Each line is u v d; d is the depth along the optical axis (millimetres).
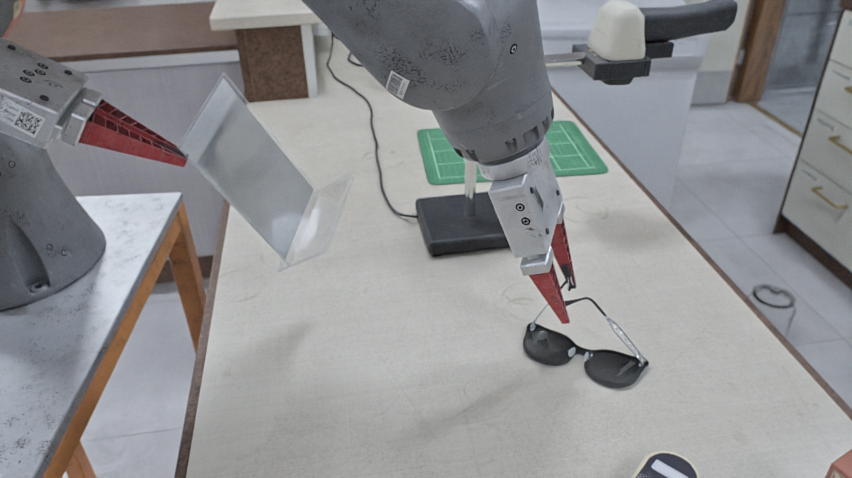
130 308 900
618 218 979
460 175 1098
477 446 637
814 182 2339
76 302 878
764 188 2914
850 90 2084
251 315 810
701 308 802
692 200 2841
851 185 2173
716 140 3333
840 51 2160
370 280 864
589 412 670
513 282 854
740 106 3693
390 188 1071
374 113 1335
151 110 2005
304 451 637
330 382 713
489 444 639
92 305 872
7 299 862
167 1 3196
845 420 654
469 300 825
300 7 1339
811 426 648
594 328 776
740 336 759
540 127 568
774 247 2532
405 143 1213
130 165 2086
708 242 2570
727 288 834
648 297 822
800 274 2385
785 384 696
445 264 891
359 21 488
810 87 3910
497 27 490
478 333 773
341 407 682
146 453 1783
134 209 1081
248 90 1383
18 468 657
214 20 1290
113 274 929
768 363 722
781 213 2556
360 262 899
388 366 731
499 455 628
